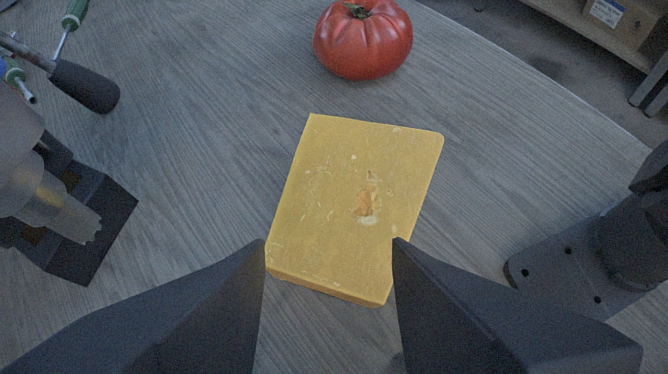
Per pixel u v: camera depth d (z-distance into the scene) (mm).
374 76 309
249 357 92
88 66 427
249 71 369
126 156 331
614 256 200
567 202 251
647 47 1153
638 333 194
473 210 259
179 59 400
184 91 367
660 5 1037
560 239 228
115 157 332
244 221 278
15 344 241
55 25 519
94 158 336
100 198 256
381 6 297
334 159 254
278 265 218
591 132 281
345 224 227
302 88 345
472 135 294
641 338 192
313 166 253
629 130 1168
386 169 244
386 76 341
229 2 453
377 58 290
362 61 291
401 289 100
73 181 255
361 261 213
